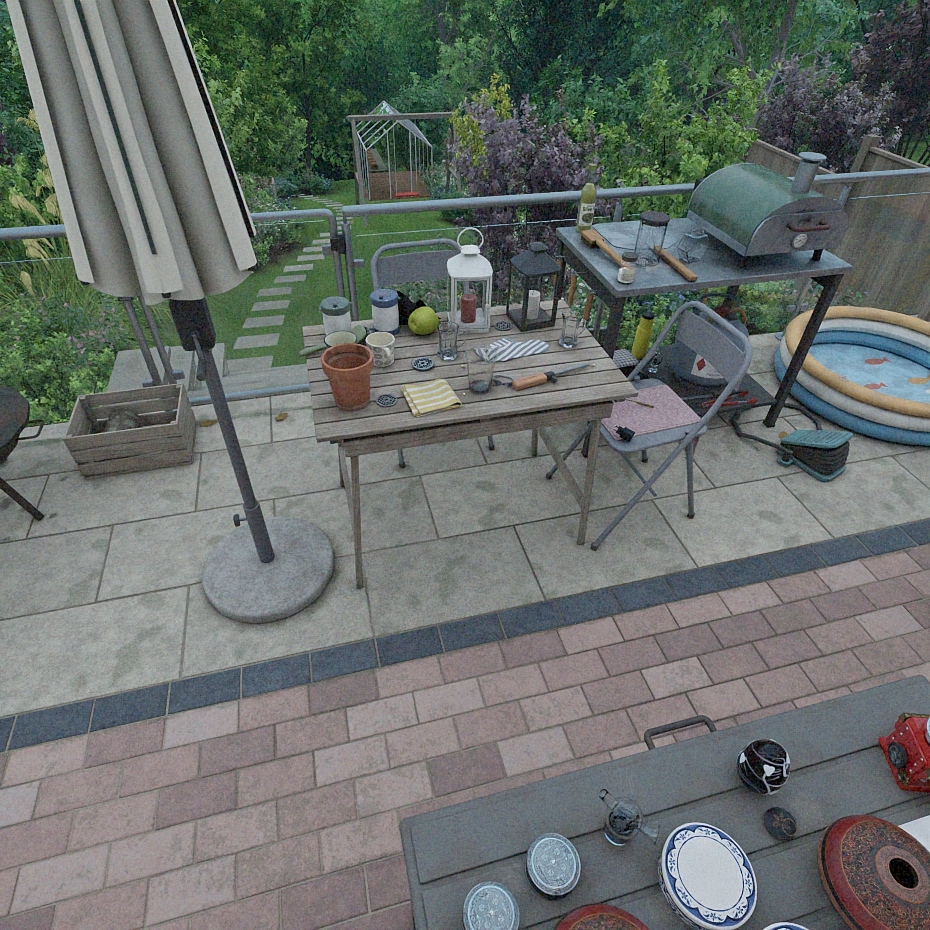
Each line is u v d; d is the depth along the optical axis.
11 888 1.451
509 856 1.040
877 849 0.963
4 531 2.281
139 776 1.646
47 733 1.725
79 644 1.938
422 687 1.858
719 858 0.999
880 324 3.346
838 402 2.823
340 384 1.633
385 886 1.472
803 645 1.999
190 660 1.904
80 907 1.427
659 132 6.250
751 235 2.176
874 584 2.194
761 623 2.059
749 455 2.717
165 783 1.634
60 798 1.601
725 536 2.350
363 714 1.789
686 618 2.065
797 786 1.136
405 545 2.282
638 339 2.938
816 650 1.986
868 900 0.922
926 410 2.650
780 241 2.211
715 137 6.263
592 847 1.052
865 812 1.105
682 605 2.105
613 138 6.463
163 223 1.189
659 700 1.847
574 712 1.809
